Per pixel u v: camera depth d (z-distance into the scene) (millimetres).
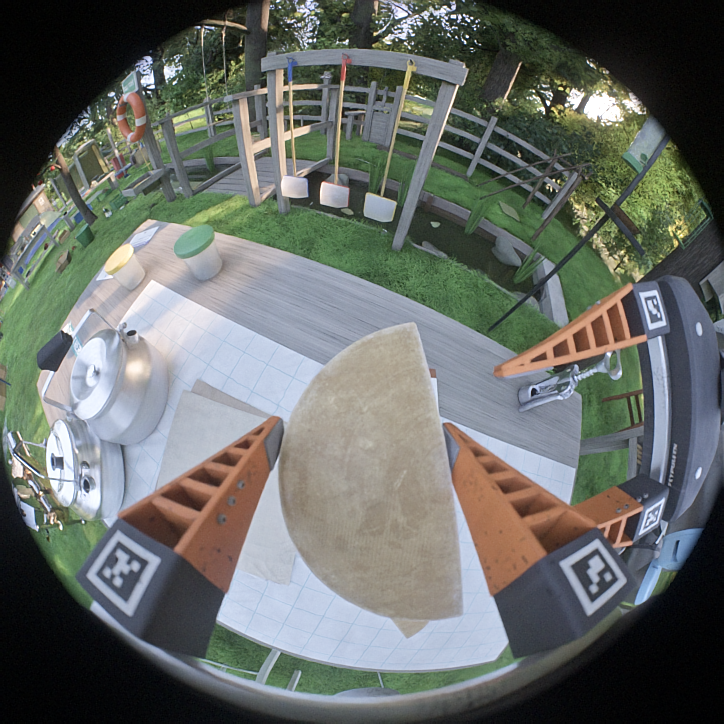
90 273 1048
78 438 122
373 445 80
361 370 94
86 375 143
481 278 1525
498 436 294
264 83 1802
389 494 71
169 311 294
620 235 2099
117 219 1387
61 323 800
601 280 2261
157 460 208
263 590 169
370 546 63
